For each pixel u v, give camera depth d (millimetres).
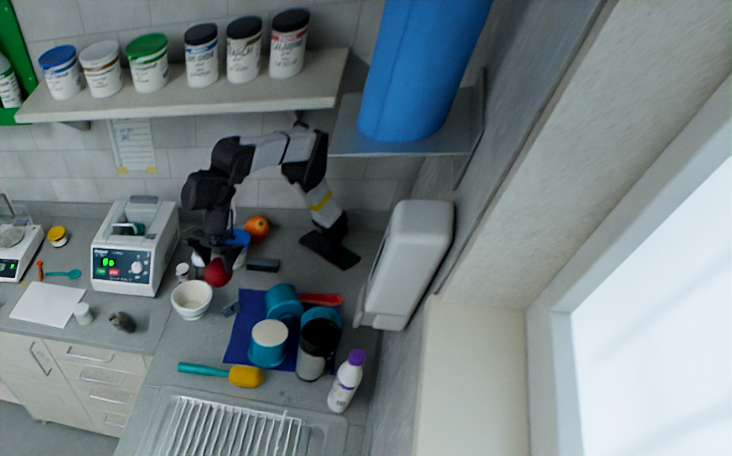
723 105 393
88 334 1371
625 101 434
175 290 1284
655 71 409
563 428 522
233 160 865
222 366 1198
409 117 696
